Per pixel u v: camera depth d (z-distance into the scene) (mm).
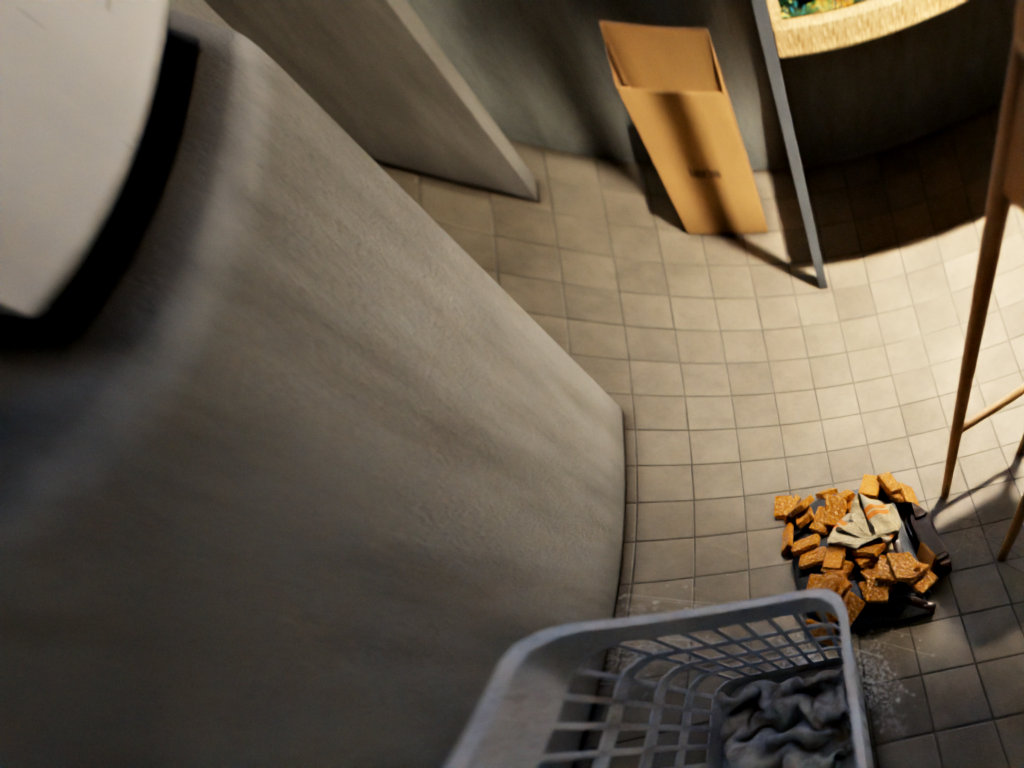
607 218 1208
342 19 1079
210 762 406
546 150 1280
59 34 540
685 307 1097
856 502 671
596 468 787
